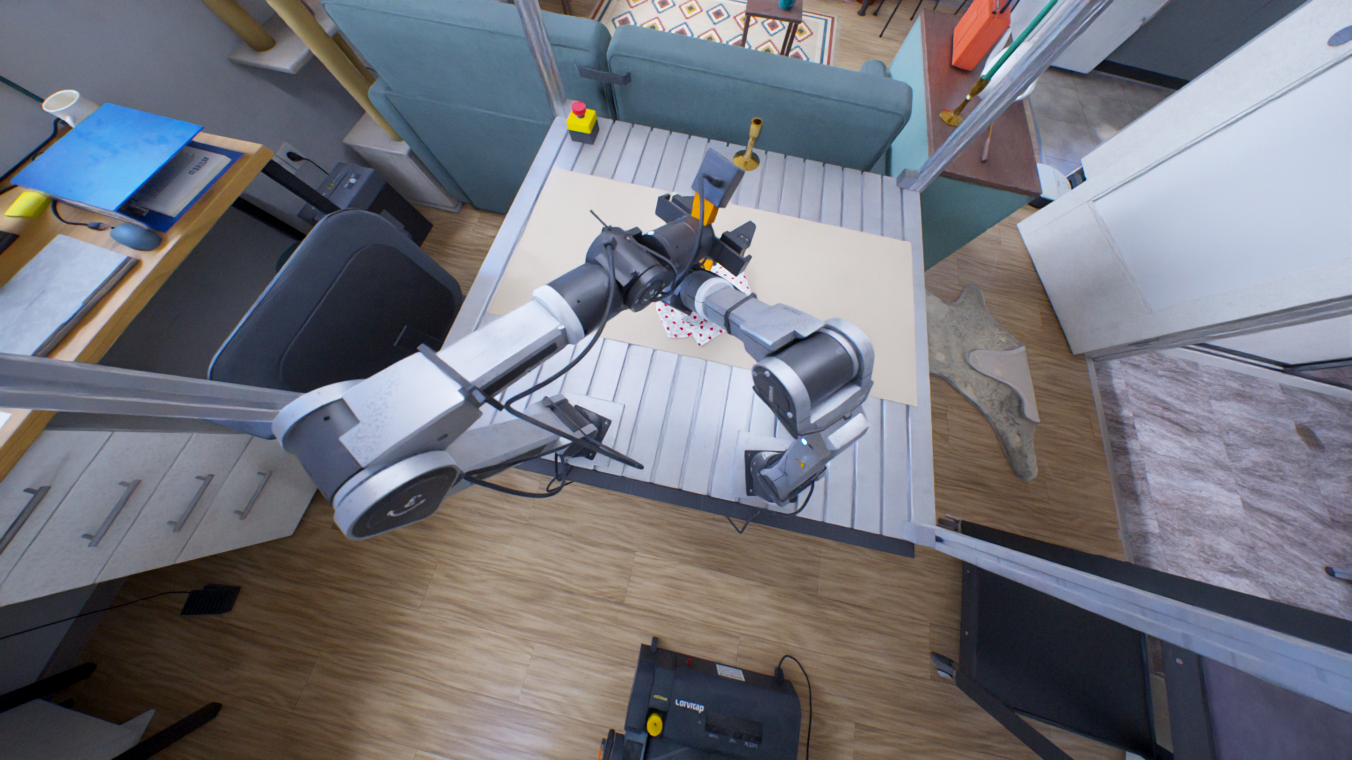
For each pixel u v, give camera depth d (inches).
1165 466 55.10
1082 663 38.81
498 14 31.31
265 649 41.03
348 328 22.02
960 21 40.79
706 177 10.68
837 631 45.03
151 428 30.09
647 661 39.61
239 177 30.10
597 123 32.91
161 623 41.23
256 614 42.13
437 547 45.73
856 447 24.70
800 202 32.55
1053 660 38.78
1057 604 40.73
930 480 24.11
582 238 29.26
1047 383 58.92
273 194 48.86
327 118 53.14
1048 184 71.13
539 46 27.67
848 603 46.20
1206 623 10.48
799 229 30.88
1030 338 61.78
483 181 53.28
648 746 37.99
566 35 30.93
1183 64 84.25
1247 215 41.73
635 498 49.14
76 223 27.05
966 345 59.77
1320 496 54.89
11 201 27.78
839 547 48.44
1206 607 23.66
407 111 42.71
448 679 41.15
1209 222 44.90
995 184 33.72
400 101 41.39
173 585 42.58
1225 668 23.52
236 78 42.29
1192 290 46.62
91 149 26.47
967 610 40.67
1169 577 25.83
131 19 33.71
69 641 38.80
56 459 24.65
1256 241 41.10
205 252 43.39
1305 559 51.33
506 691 41.09
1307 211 37.47
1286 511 53.71
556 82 30.76
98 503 27.12
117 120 27.61
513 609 43.90
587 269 9.90
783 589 46.33
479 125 42.32
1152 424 57.47
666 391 25.22
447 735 39.42
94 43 32.02
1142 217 51.62
